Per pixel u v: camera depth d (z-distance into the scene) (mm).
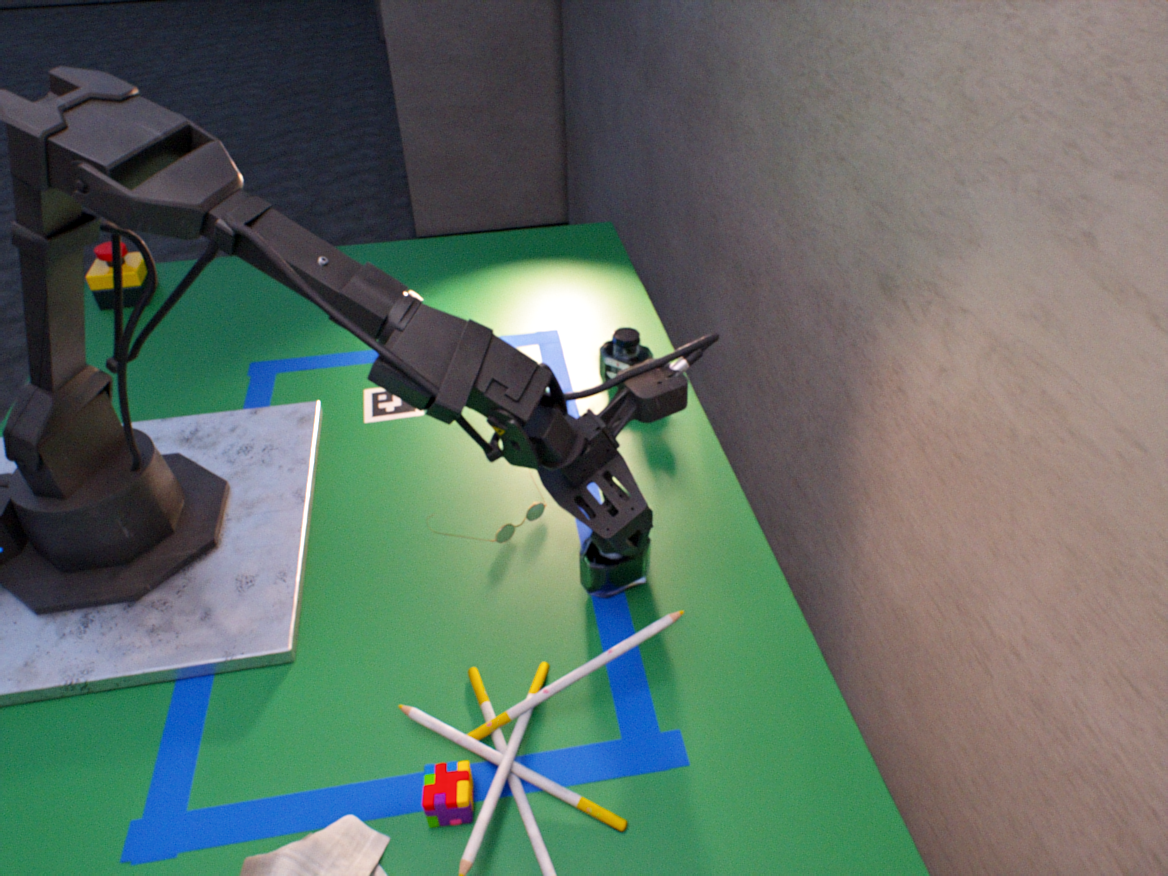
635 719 664
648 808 607
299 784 626
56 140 500
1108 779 731
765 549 806
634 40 1946
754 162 1331
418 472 903
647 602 757
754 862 576
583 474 663
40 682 678
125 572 759
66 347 666
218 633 714
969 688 928
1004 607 844
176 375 1057
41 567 765
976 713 921
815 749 641
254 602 740
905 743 1097
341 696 685
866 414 1077
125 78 5045
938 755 1016
